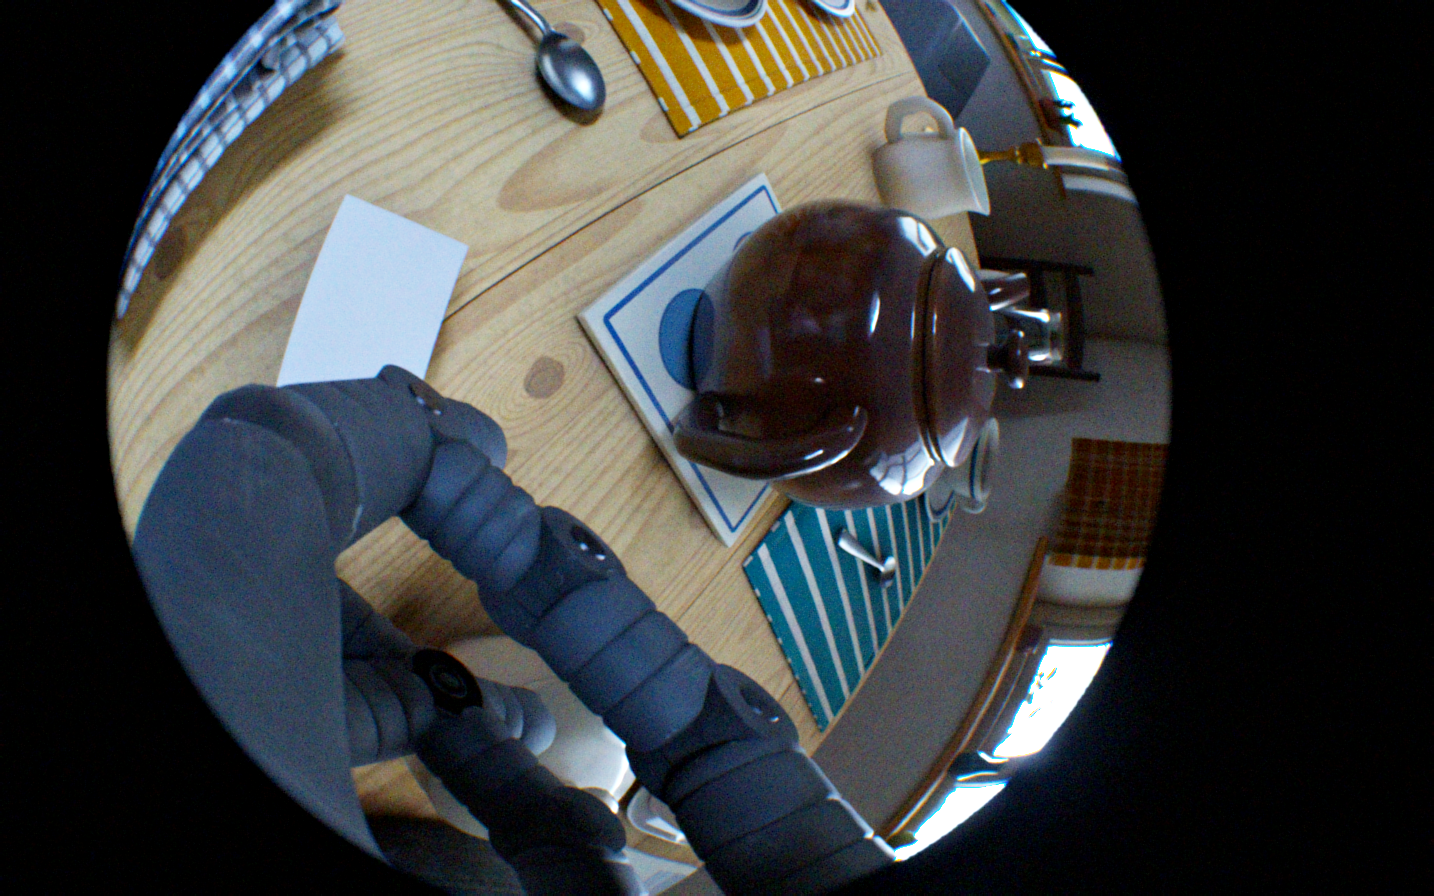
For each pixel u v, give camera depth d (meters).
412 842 0.134
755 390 0.184
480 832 0.117
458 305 0.184
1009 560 0.814
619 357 0.218
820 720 0.393
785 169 0.302
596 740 0.140
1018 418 1.102
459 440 0.070
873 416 0.162
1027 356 0.156
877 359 0.157
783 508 0.316
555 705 0.136
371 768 0.154
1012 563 0.802
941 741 0.583
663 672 0.058
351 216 0.137
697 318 0.230
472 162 0.181
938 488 0.489
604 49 0.213
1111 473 0.660
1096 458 0.720
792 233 0.183
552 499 0.214
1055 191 0.970
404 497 0.056
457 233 0.181
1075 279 0.991
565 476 0.217
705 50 0.252
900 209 0.182
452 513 0.064
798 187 0.311
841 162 0.348
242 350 0.133
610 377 0.228
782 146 0.300
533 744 0.079
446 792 0.111
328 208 0.148
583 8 0.203
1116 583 0.571
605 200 0.221
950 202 0.342
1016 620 0.673
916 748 0.604
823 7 0.314
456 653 0.153
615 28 0.213
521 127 0.192
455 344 0.184
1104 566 0.524
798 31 0.314
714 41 0.256
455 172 0.177
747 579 0.299
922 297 0.159
